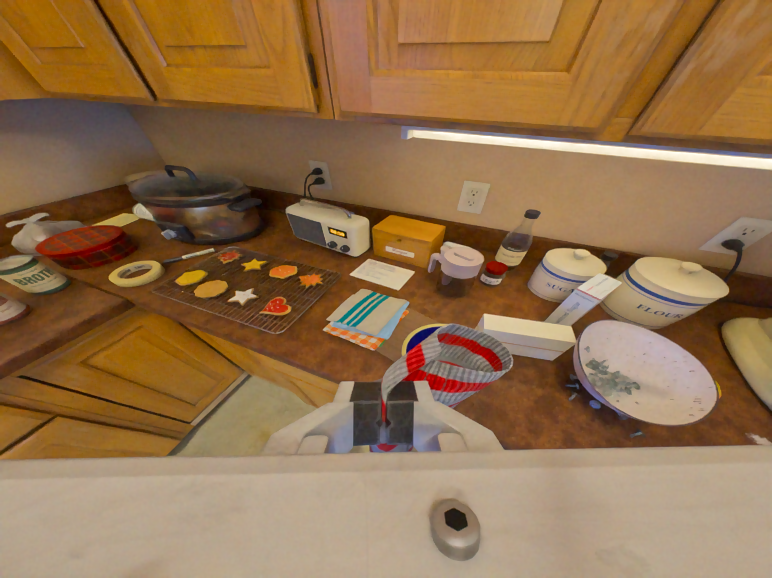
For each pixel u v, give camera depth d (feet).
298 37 1.114
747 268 2.067
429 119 1.173
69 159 2.944
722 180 1.722
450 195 2.516
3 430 1.811
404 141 2.281
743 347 1.736
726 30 0.725
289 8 1.045
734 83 0.789
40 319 1.949
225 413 3.909
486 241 2.695
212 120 2.862
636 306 1.858
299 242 2.874
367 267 2.523
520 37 0.878
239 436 3.667
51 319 1.950
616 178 1.926
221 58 1.320
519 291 2.284
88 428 2.285
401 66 1.078
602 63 0.854
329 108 1.354
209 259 2.507
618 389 1.535
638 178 1.878
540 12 0.822
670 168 1.771
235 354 3.084
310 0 1.050
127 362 2.449
